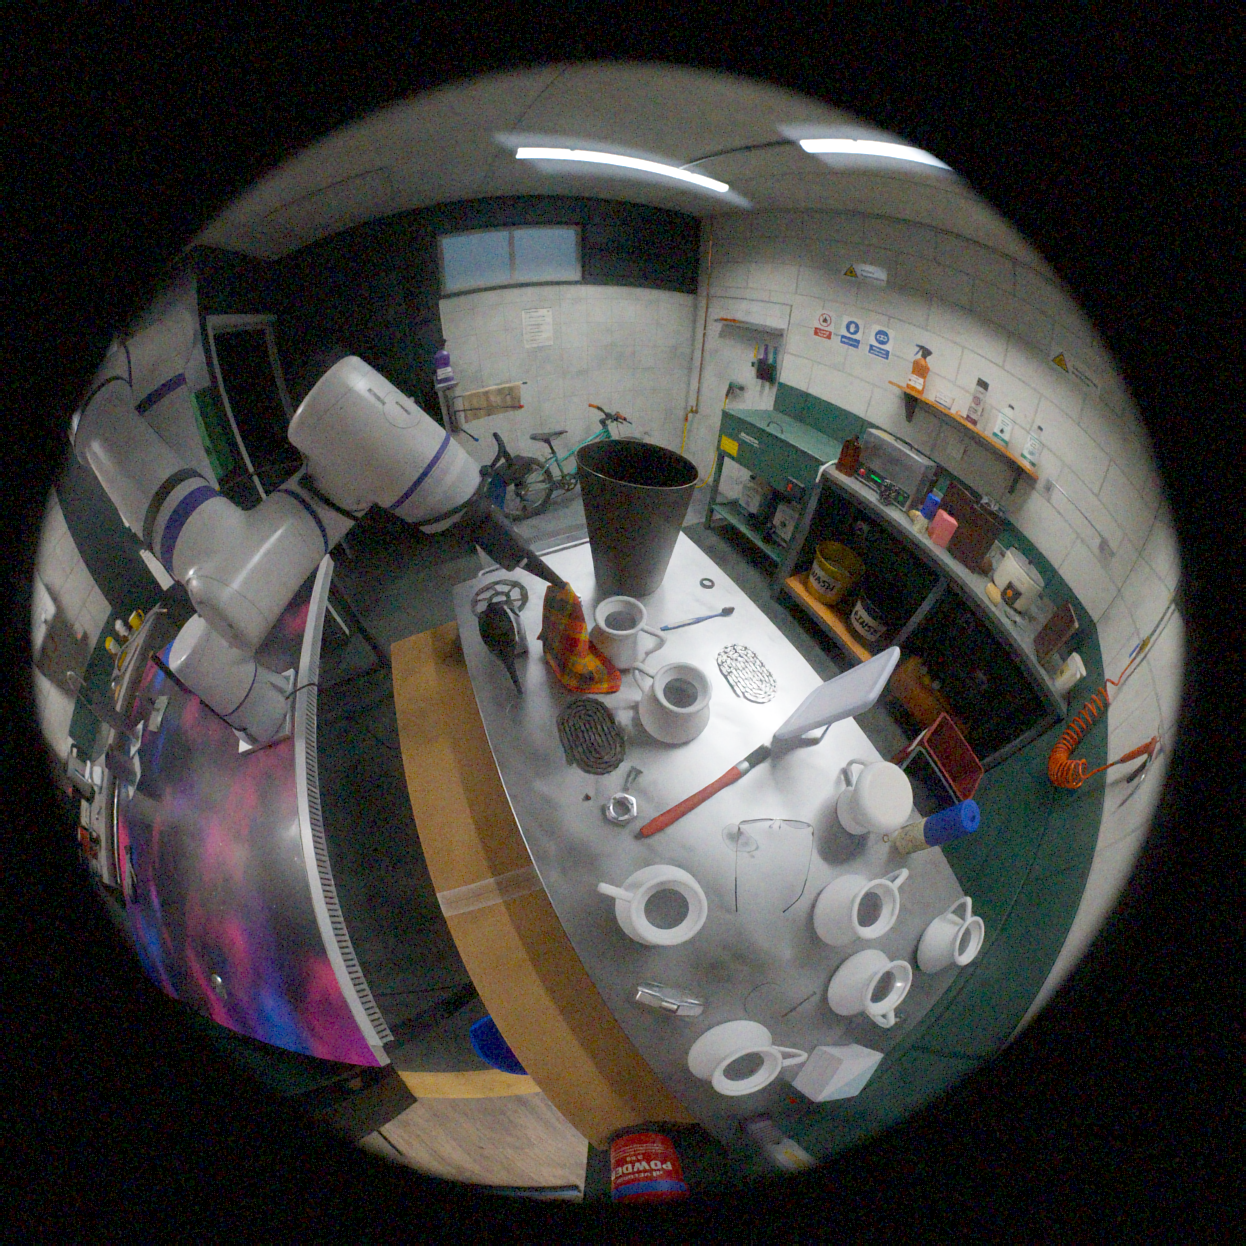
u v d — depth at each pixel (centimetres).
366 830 112.7
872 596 156.4
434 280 124.0
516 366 196.3
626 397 248.9
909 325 81.8
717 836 47.1
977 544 81.9
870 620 141.9
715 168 53.6
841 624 164.0
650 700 57.1
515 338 179.8
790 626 187.8
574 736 57.8
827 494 154.6
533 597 79.8
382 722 147.1
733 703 62.4
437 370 137.7
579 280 164.7
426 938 87.1
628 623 73.4
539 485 278.9
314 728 60.4
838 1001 23.2
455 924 44.8
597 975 33.3
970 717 99.4
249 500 94.1
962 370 71.2
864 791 40.8
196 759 44.2
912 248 44.4
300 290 78.3
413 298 127.6
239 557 18.1
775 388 185.0
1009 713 97.5
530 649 70.4
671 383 252.2
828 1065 13.5
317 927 30.8
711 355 218.2
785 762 54.5
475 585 82.7
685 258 162.5
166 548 13.0
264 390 112.8
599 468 73.0
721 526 251.1
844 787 50.3
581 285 163.6
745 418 167.3
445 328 153.7
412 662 82.1
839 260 86.3
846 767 51.7
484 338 171.0
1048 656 54.9
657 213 125.0
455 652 84.4
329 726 142.7
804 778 52.2
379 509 216.0
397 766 133.7
